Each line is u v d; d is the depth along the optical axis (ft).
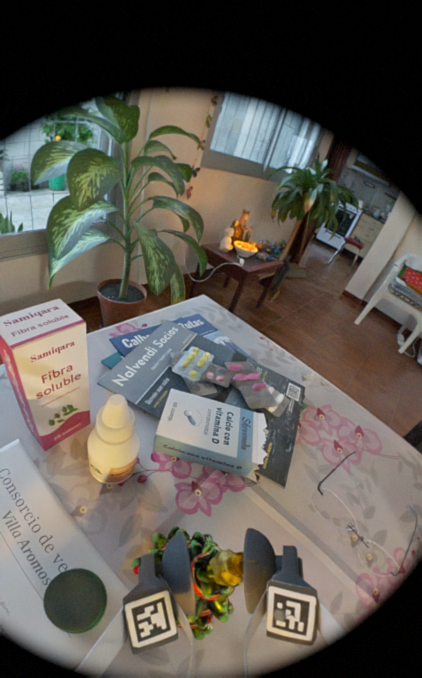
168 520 0.869
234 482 1.013
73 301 5.413
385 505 1.066
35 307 0.697
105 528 0.811
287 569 0.321
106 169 2.777
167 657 0.607
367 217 13.557
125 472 0.866
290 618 0.273
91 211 3.199
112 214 4.734
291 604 0.278
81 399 0.905
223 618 0.476
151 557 0.406
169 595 0.318
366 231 13.966
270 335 6.618
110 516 0.839
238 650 0.642
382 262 8.585
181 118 4.147
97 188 2.599
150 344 1.408
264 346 1.693
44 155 2.579
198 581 0.461
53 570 0.696
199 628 0.537
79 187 2.526
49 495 0.832
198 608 0.468
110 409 0.686
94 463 0.820
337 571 0.843
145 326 1.572
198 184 5.571
